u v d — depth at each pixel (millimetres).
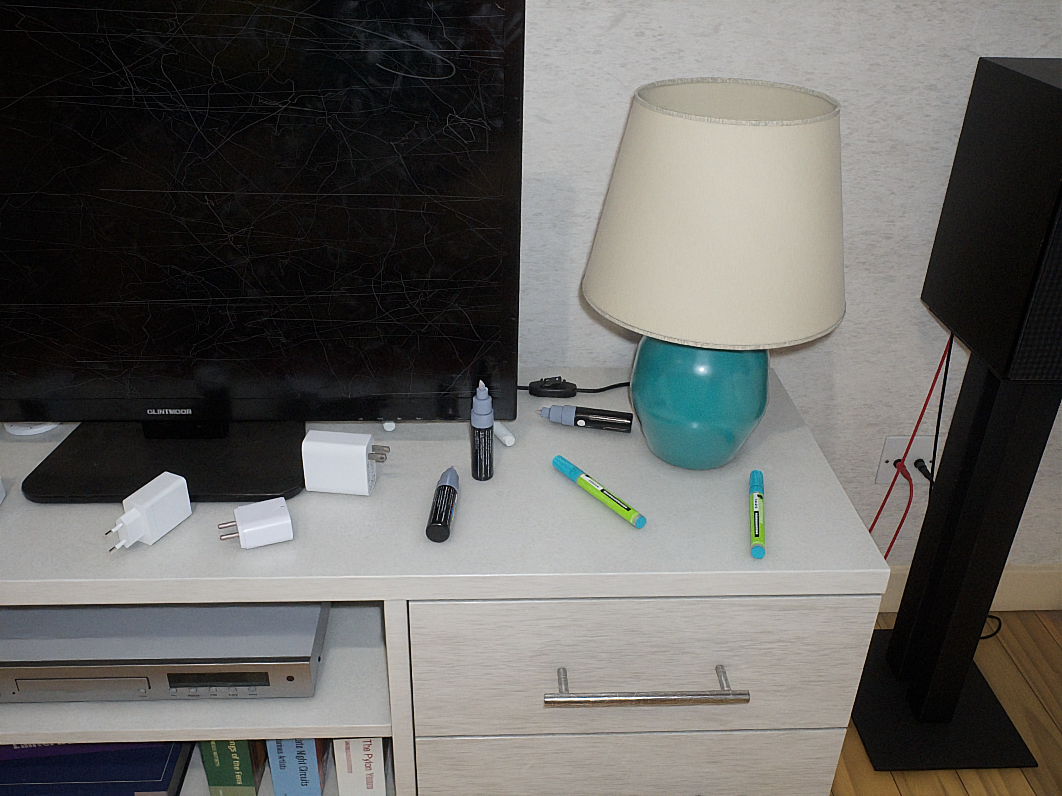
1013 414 1125
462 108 872
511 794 1045
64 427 1103
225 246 925
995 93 1052
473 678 957
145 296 947
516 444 1093
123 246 920
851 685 987
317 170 893
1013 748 1337
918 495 1495
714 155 836
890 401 1408
